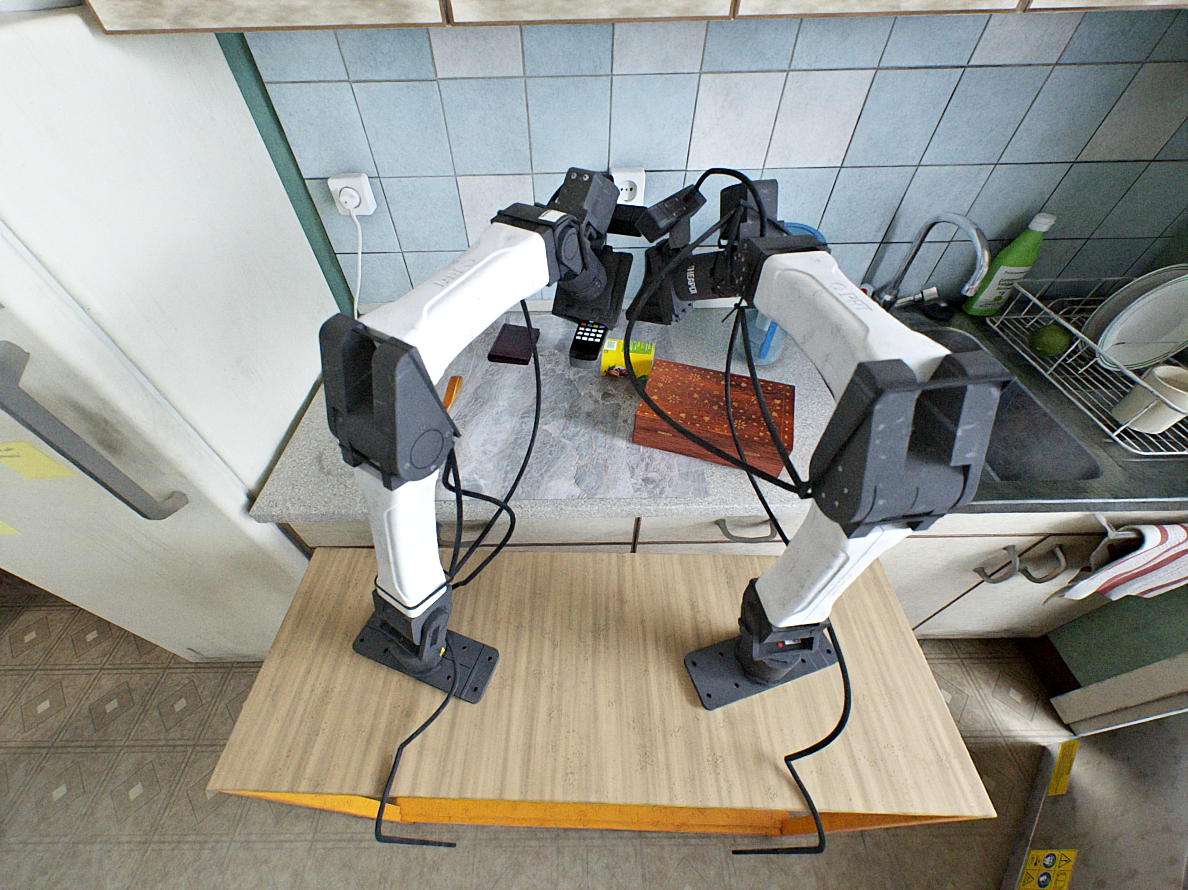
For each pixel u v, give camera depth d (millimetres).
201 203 686
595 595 685
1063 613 1174
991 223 983
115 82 560
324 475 791
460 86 803
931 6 512
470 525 844
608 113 833
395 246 1012
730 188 515
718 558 722
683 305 614
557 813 1023
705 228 987
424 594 513
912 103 825
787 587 476
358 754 555
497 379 954
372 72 788
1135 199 949
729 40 760
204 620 1068
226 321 731
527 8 511
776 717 574
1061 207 959
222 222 726
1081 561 964
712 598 678
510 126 847
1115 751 1013
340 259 1033
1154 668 1049
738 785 529
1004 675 1334
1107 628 1151
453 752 555
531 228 452
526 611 670
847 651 625
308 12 513
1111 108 833
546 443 830
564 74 791
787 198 943
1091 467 792
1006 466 943
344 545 895
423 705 590
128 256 572
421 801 1042
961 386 304
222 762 552
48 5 559
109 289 549
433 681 599
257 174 808
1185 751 875
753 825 1004
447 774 540
